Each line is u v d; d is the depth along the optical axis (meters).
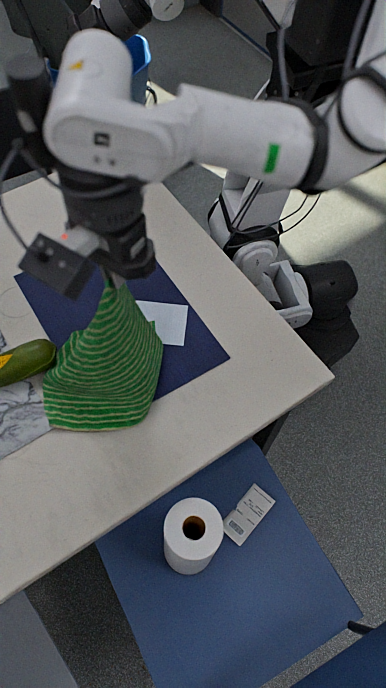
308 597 1.012
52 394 0.892
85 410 0.883
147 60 1.997
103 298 0.690
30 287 1.012
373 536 1.507
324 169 0.478
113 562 1.031
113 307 0.701
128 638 1.353
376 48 0.496
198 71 2.609
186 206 2.138
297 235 2.082
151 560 1.037
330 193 2.210
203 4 2.906
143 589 1.011
